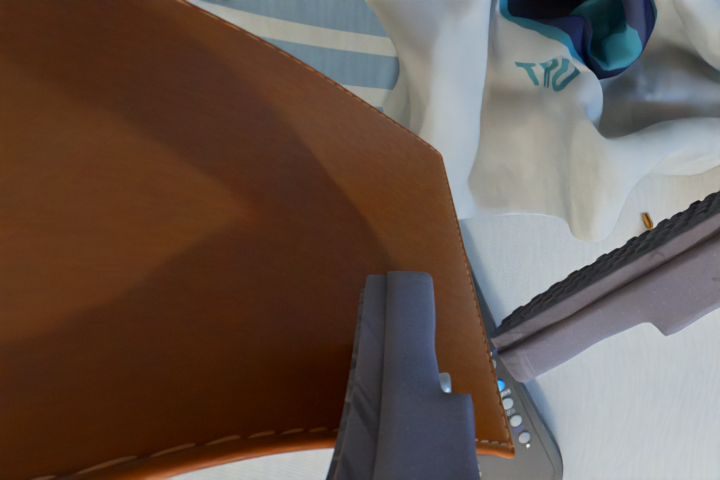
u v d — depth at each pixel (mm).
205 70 123
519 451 285
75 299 78
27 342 74
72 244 82
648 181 338
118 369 74
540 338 89
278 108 130
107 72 108
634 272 84
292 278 96
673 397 346
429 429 64
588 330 88
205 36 133
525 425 286
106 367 74
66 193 87
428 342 79
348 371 92
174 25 130
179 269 85
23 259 79
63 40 110
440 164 189
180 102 111
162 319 79
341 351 94
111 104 103
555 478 292
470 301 142
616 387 330
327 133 139
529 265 307
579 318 87
